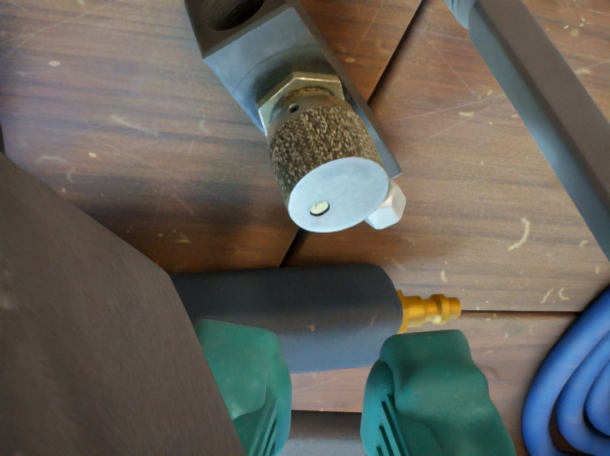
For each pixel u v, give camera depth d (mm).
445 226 357
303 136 234
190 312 313
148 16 254
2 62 251
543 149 158
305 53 245
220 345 158
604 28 305
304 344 329
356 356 344
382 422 162
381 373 161
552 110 153
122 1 248
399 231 352
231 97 283
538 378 455
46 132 273
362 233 346
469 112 316
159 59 266
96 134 279
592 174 144
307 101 241
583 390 462
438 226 356
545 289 410
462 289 391
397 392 155
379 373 162
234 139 296
